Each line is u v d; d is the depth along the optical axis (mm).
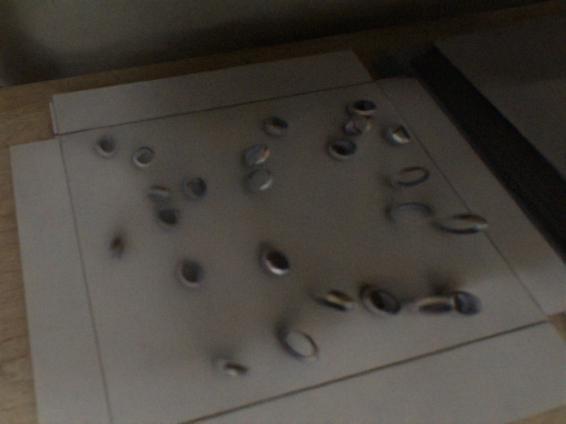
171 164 200
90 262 173
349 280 173
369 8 383
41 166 197
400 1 384
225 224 184
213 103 220
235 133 210
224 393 149
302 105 222
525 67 220
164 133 209
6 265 202
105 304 164
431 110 223
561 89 213
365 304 165
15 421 169
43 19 288
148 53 372
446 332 163
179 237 180
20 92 260
